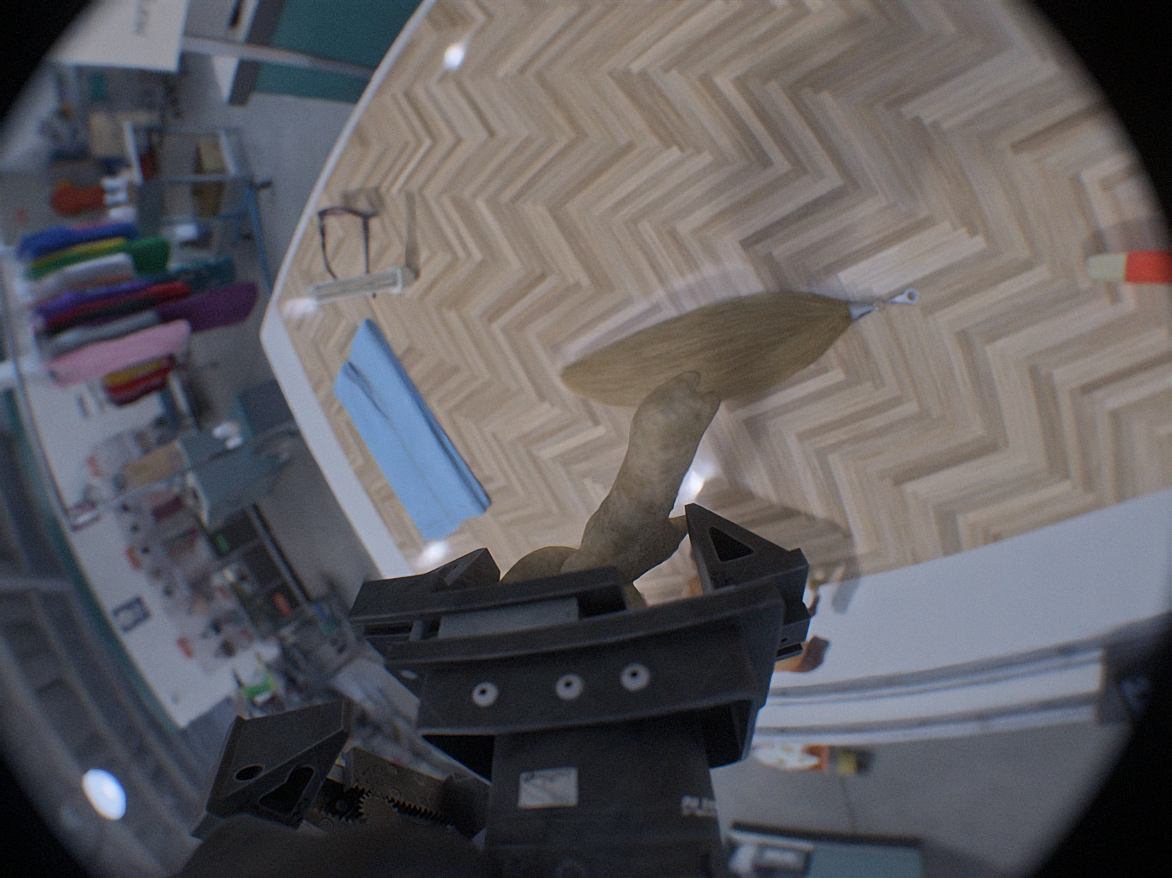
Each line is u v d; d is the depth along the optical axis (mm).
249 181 1856
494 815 71
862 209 254
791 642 124
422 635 111
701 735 87
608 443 477
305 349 808
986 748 911
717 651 82
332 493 2911
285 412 2446
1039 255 184
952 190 207
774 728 499
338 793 137
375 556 994
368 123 483
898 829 1251
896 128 212
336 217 595
